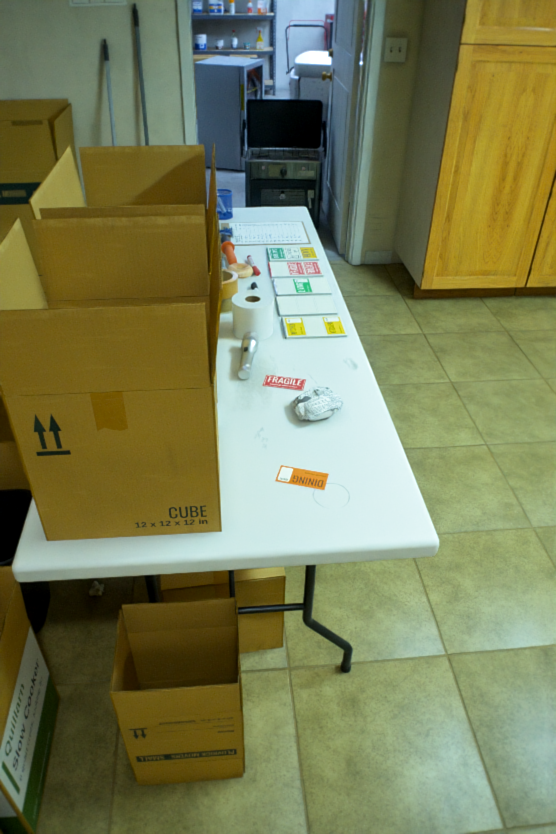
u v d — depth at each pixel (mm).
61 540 1100
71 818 1394
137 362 883
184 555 1079
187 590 1537
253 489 1212
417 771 1490
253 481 1230
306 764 1501
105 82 3167
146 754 1361
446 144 2936
